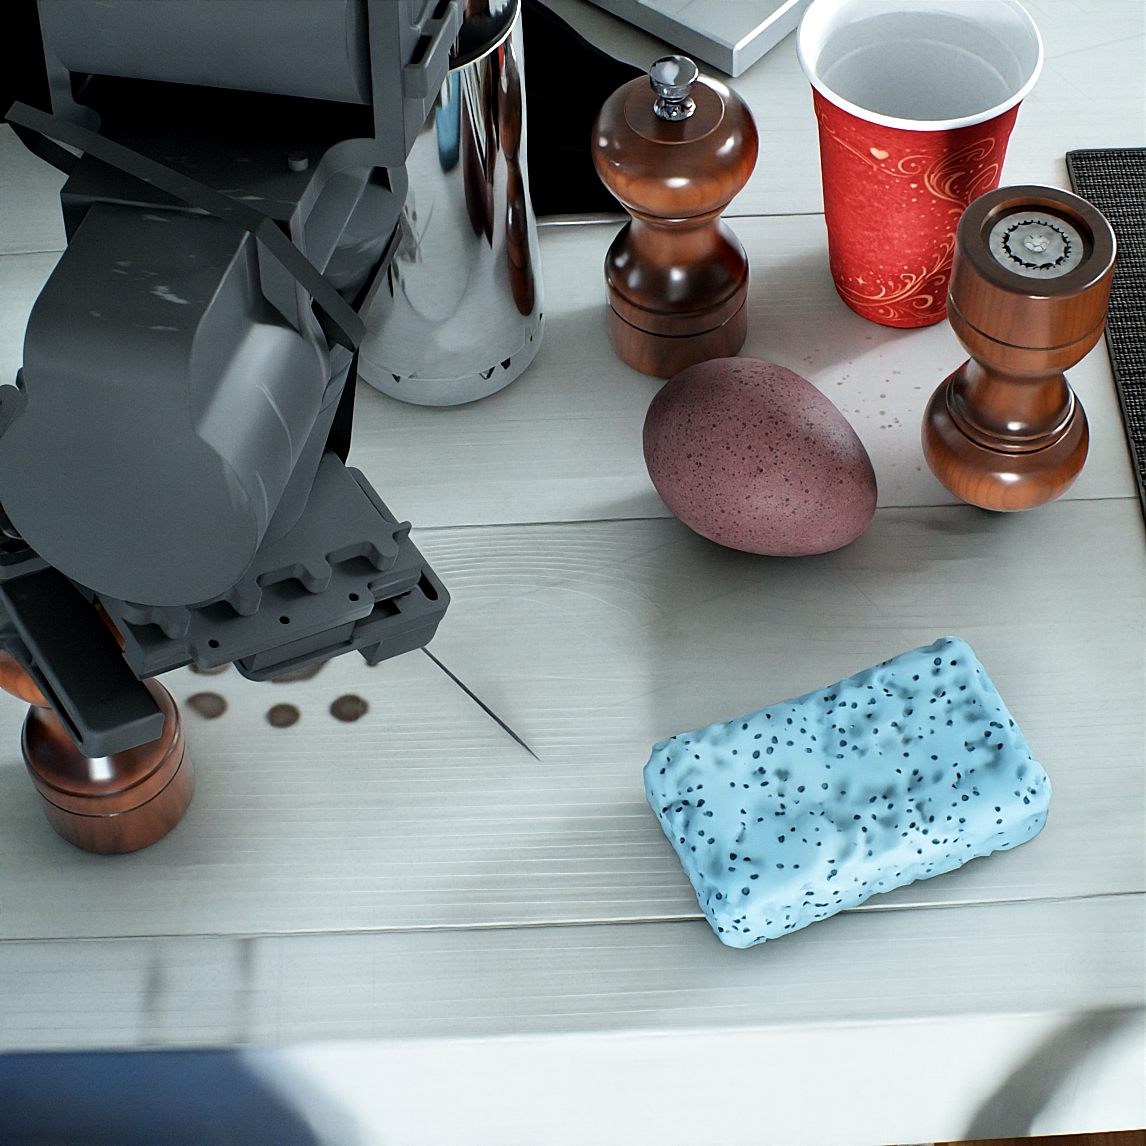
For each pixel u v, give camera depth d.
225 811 0.821
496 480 0.897
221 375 0.539
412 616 0.680
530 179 0.868
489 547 0.879
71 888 0.806
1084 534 0.873
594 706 0.840
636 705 0.839
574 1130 0.818
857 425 0.905
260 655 0.652
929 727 0.797
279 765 0.831
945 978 0.776
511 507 0.889
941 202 0.874
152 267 0.534
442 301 0.871
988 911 0.789
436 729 0.837
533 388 0.921
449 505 0.891
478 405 0.917
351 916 0.797
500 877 0.803
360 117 0.569
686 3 1.012
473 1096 0.798
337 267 0.587
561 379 0.923
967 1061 0.790
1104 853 0.799
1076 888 0.792
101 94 0.577
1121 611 0.853
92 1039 0.774
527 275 0.889
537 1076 0.789
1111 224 0.955
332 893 0.802
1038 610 0.855
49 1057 0.775
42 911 0.801
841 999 0.773
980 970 0.777
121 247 0.539
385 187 0.599
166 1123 0.810
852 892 0.777
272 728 0.839
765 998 0.774
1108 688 0.835
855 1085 0.799
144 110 0.572
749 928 0.769
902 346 0.926
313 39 0.536
